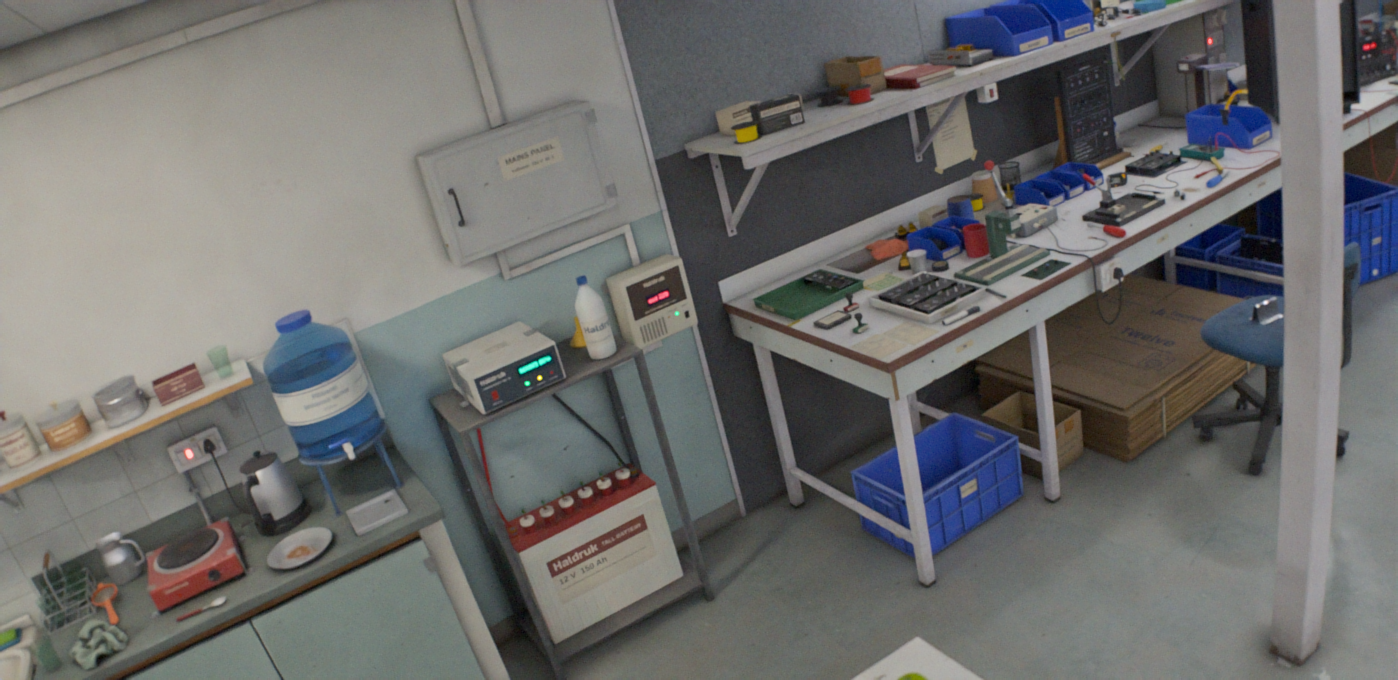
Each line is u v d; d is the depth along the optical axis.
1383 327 3.888
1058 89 3.855
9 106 2.278
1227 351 3.196
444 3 2.806
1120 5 4.189
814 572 3.401
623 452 3.494
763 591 3.372
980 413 4.102
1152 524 3.162
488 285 3.099
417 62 2.812
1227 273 4.441
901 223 3.875
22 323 2.418
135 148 2.470
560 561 3.156
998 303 3.002
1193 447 3.490
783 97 3.161
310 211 2.762
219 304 2.689
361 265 2.878
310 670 2.516
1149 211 3.409
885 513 3.367
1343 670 2.383
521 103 3.006
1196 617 2.724
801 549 3.543
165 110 2.487
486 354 2.928
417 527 2.573
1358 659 2.399
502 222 2.956
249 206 2.668
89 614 2.472
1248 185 3.580
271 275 2.747
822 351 3.117
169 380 2.523
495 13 2.892
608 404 3.419
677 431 3.587
